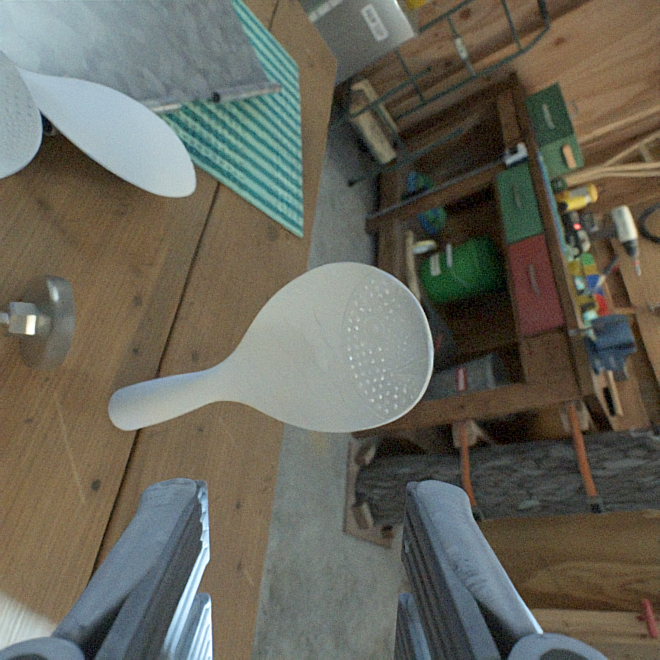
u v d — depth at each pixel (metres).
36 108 0.265
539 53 2.512
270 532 1.410
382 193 2.632
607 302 2.236
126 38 0.368
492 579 0.081
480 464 1.595
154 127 0.337
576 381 1.527
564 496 1.448
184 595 0.091
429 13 2.393
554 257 1.770
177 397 0.267
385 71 2.649
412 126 2.915
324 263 2.102
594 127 2.782
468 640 0.070
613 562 1.814
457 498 0.103
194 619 0.107
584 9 2.252
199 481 0.107
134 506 0.291
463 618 0.073
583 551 1.885
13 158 0.263
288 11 0.668
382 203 2.586
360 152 2.806
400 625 0.112
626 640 1.680
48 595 0.241
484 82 2.660
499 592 0.078
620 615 1.658
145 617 0.073
